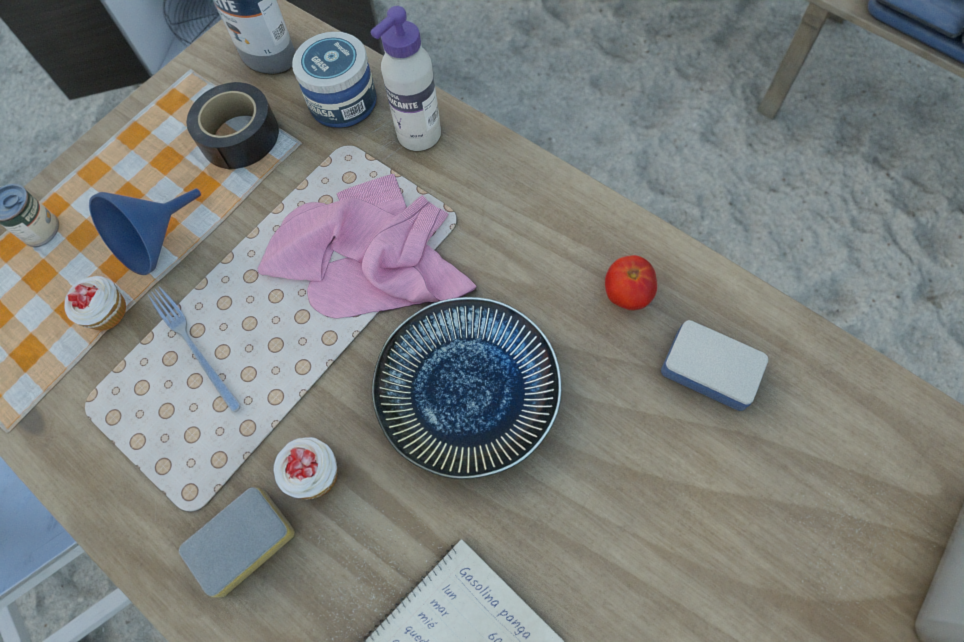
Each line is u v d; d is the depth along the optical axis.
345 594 0.678
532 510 0.706
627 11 2.030
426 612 0.658
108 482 0.734
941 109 1.838
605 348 0.777
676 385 0.755
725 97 1.878
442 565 0.676
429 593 0.665
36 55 1.722
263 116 0.876
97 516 0.719
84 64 1.789
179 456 0.741
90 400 0.772
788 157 1.787
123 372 0.785
